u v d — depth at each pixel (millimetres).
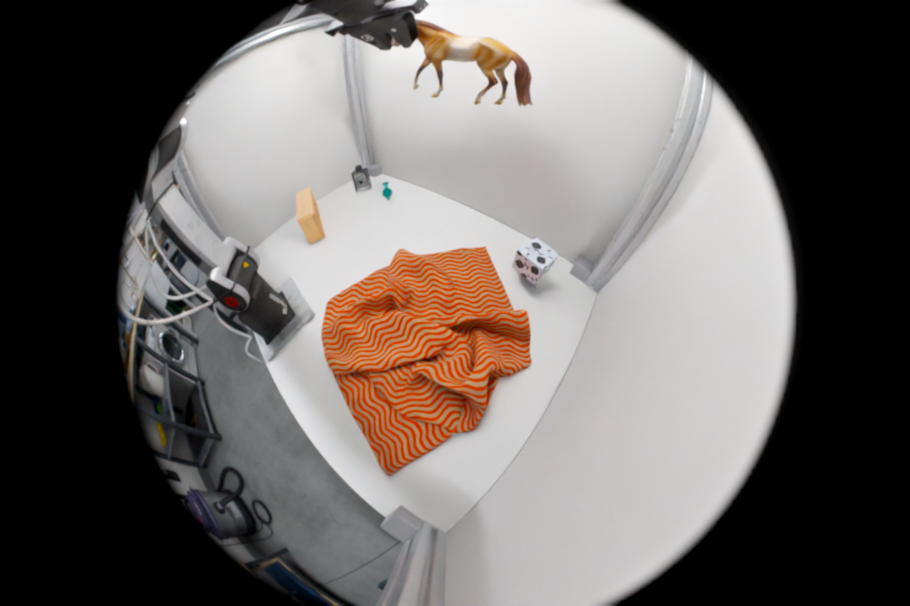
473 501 203
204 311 1040
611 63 95
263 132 261
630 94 120
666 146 134
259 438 670
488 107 290
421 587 53
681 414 57
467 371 275
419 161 505
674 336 99
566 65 146
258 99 170
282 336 302
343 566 324
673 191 161
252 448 619
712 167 60
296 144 375
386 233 460
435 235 459
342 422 252
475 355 266
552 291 390
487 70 171
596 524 51
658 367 103
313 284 380
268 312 276
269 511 406
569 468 123
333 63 247
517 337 325
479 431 260
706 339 62
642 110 127
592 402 170
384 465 216
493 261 423
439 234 461
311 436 232
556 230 407
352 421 255
